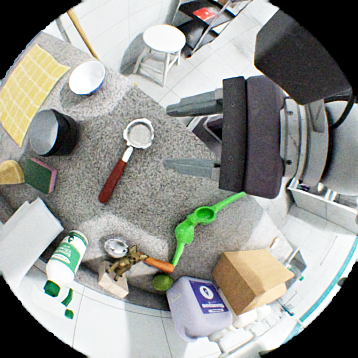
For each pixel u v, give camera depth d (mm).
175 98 1140
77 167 283
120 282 283
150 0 339
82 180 293
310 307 620
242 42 1130
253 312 365
